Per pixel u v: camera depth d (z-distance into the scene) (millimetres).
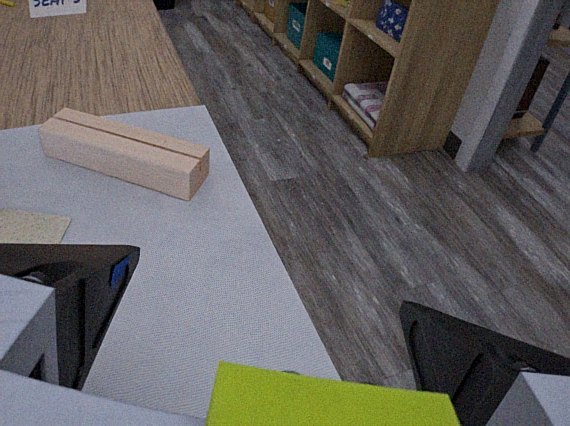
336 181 1662
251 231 345
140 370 249
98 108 447
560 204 1775
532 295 1365
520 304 1330
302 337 282
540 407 69
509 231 1590
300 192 1588
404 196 1653
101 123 374
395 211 1582
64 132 358
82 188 354
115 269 106
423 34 1477
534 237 1585
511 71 1516
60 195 345
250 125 1867
